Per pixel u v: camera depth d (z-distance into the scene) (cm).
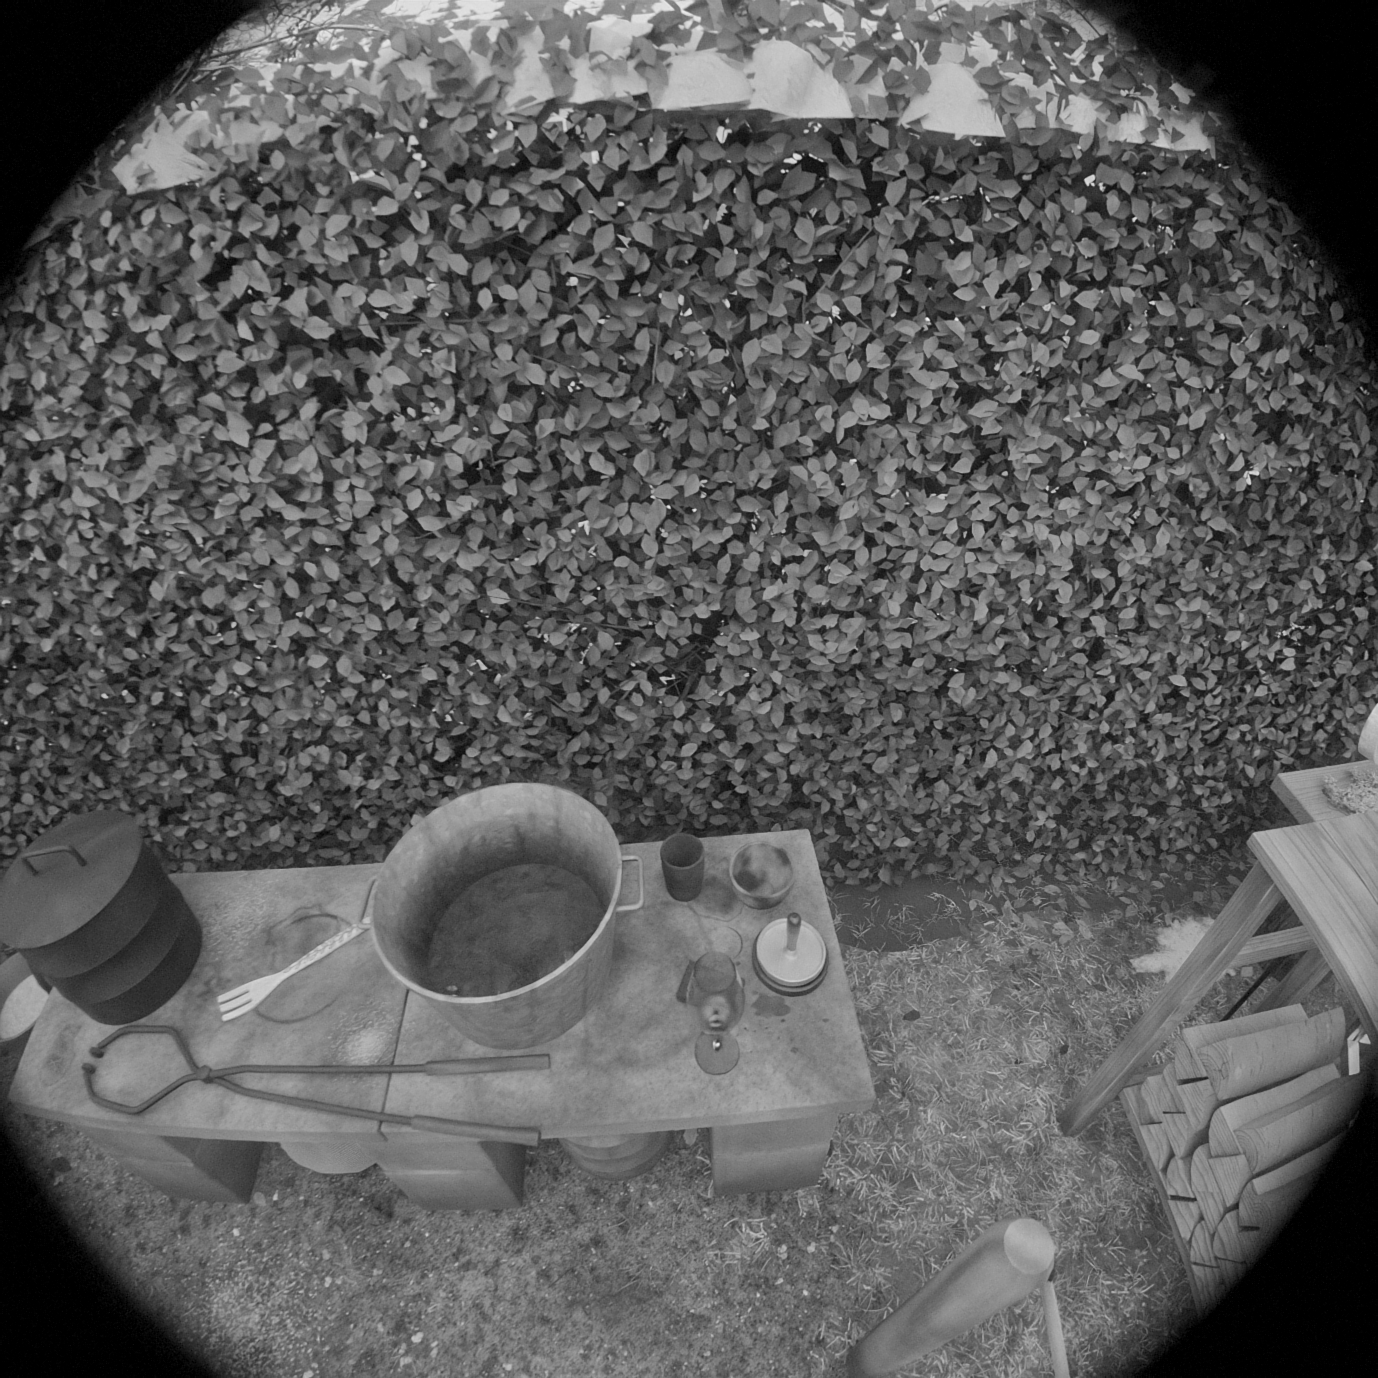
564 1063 103.2
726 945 117.1
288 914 125.6
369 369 104.0
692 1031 106.1
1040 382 131.7
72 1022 107.9
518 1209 131.3
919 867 189.6
